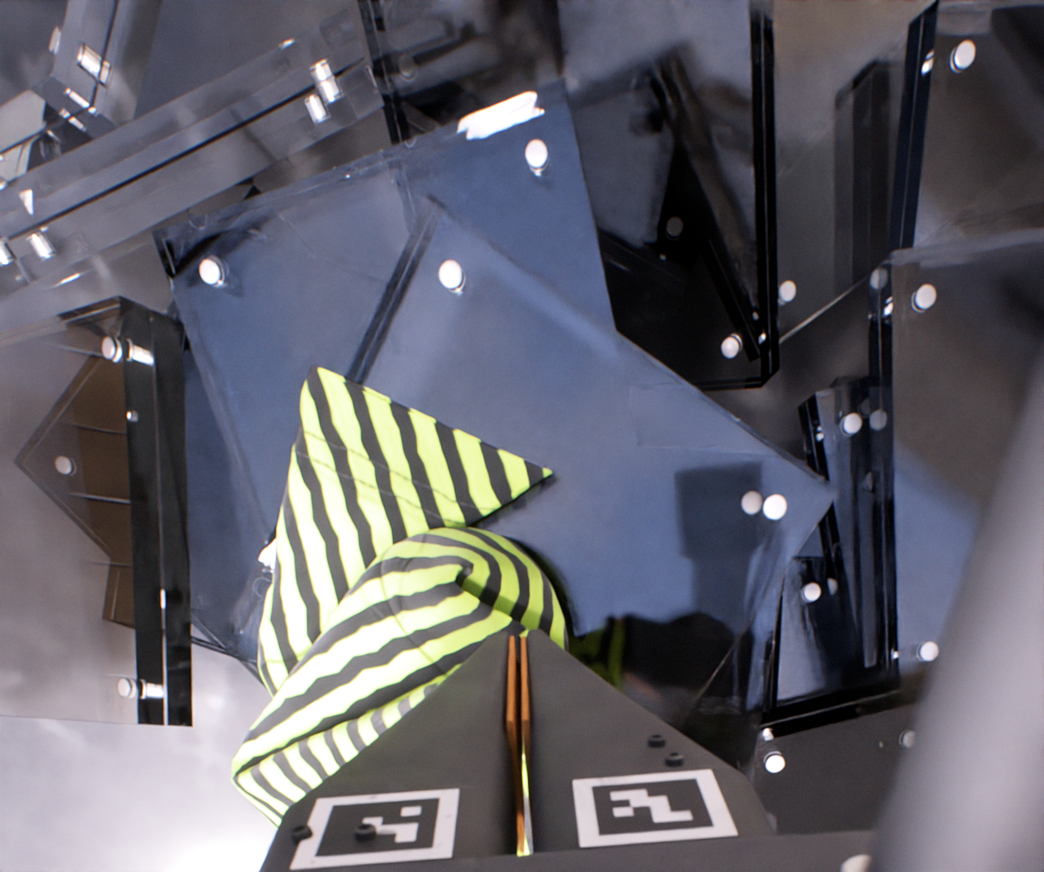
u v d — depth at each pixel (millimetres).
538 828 126
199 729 428
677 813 120
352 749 267
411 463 276
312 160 405
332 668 279
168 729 427
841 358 425
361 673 278
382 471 277
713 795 123
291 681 286
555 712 156
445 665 275
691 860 99
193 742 429
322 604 287
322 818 124
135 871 434
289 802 293
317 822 123
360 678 279
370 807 126
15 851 430
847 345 424
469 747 144
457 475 275
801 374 425
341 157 405
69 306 406
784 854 99
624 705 157
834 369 425
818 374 425
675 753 133
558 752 141
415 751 143
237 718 428
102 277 406
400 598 263
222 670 426
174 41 398
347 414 276
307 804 129
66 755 427
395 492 277
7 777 426
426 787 131
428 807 125
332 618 276
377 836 119
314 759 279
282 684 292
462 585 256
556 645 193
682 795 124
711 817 118
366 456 277
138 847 433
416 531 277
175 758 429
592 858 100
